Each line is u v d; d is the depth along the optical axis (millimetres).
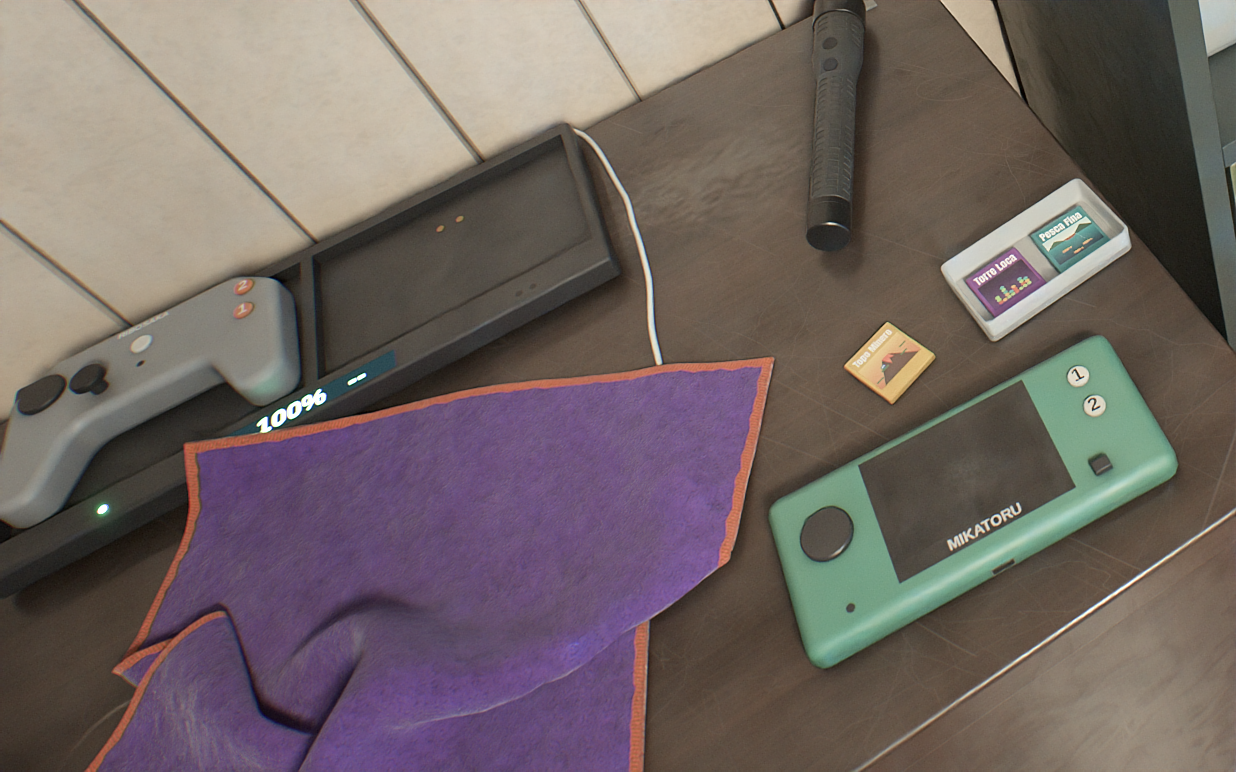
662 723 496
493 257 695
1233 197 761
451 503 591
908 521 519
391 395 651
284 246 770
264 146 730
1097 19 723
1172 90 662
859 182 699
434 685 496
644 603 524
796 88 770
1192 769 694
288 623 560
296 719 524
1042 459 528
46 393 647
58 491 618
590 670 514
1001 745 548
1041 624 495
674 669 511
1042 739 567
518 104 800
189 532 607
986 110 721
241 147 723
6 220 679
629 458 587
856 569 509
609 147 764
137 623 579
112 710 549
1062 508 511
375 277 702
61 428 631
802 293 647
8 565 594
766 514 556
